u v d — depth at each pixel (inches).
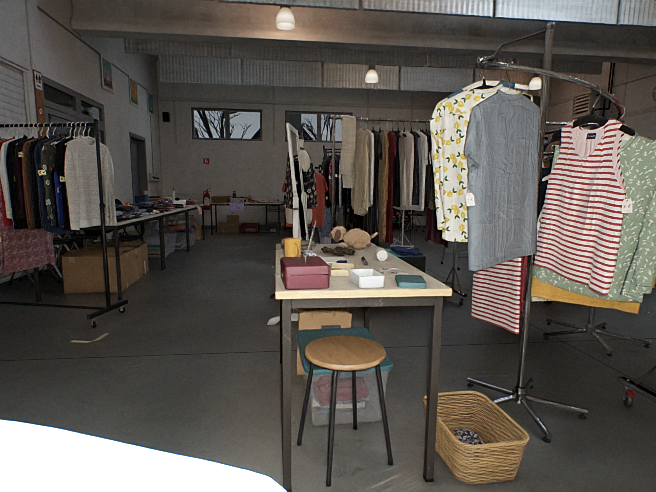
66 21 236.48
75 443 7.02
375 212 146.32
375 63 314.39
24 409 80.29
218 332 124.18
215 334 122.46
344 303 56.01
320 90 434.87
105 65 288.31
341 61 311.04
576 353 111.01
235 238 355.93
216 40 258.23
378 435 73.04
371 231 149.72
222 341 116.94
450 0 223.08
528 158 72.67
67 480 5.64
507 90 73.20
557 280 75.96
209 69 374.79
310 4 214.84
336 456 67.18
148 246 252.68
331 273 63.70
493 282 89.00
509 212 71.14
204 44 298.49
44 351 108.53
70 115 241.25
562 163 70.28
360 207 146.71
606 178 61.47
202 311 145.07
